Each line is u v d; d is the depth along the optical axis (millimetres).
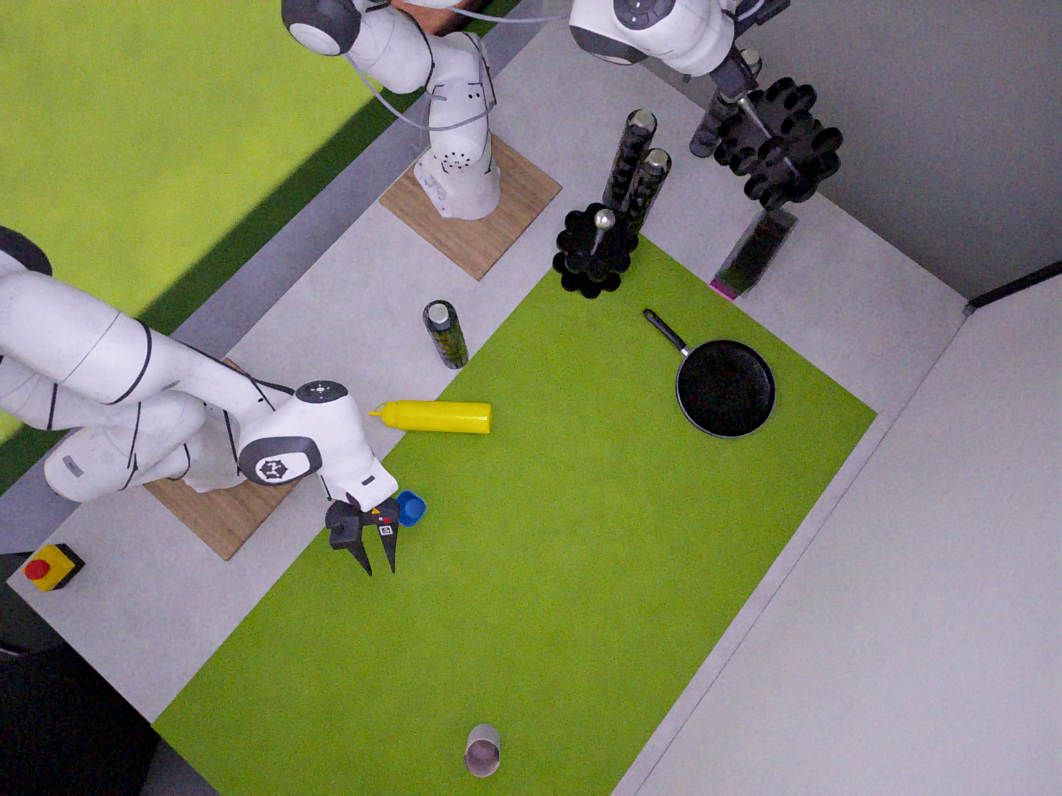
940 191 1543
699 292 1401
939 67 1312
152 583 1243
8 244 695
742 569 1278
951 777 649
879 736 771
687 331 1381
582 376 1354
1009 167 1375
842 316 1400
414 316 1373
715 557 1282
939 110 1385
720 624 1255
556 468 1311
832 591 1093
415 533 1276
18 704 1231
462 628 1240
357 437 857
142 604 1234
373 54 920
